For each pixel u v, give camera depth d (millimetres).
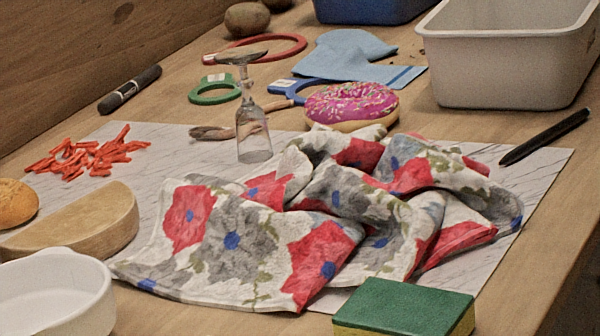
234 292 823
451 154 905
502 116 1062
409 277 805
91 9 1299
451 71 1075
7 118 1195
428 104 1124
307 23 1472
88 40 1300
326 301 797
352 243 816
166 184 926
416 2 1396
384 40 1346
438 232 835
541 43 1016
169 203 916
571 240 820
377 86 1101
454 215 847
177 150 1122
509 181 925
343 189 836
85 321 740
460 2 1180
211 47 1446
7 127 1197
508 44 1032
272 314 797
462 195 879
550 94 1039
